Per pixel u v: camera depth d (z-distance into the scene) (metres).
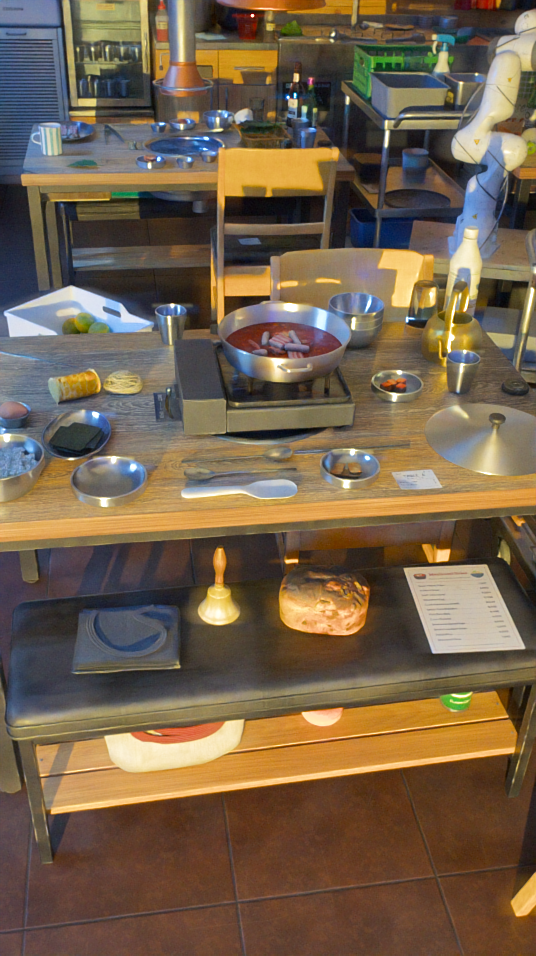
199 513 1.600
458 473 1.719
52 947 1.676
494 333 3.359
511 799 1.974
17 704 1.585
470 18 5.655
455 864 1.841
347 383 2.003
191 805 1.937
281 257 2.302
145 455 1.737
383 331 2.232
